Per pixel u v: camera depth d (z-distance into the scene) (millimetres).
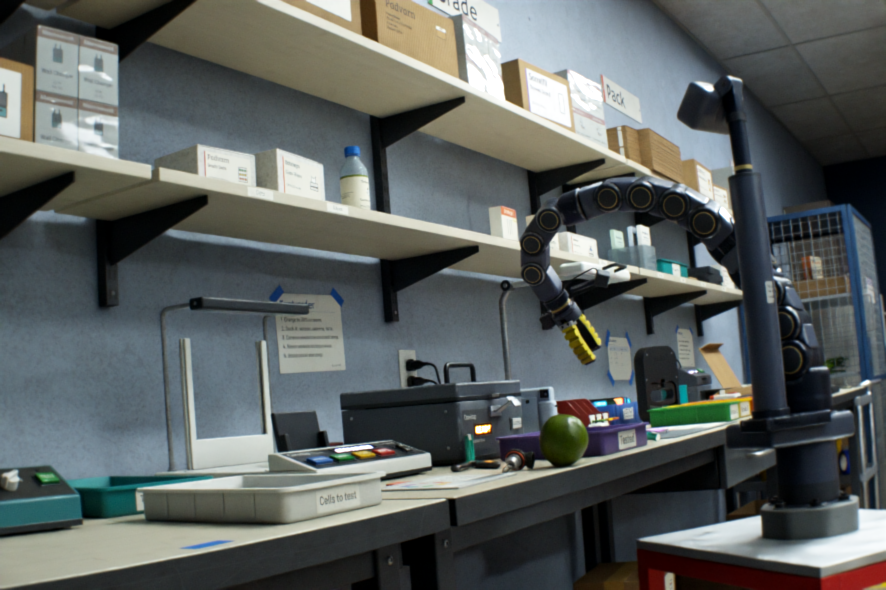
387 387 2255
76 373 1530
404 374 2311
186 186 1416
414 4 2068
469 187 2710
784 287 1496
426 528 1018
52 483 954
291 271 2024
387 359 2270
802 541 1380
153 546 794
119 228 1586
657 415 2332
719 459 2092
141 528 939
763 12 4694
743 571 1338
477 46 2346
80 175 1295
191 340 1759
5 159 1178
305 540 856
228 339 1841
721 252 1555
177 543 809
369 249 2113
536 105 2546
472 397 1670
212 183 1458
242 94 1965
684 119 1503
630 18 4164
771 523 1442
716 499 4298
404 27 2023
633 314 3655
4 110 1196
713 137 5068
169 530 912
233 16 1653
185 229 1731
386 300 2281
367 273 2250
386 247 2104
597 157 2888
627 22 4119
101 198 1439
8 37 1488
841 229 5466
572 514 2991
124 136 1683
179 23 1657
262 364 1631
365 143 2313
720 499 4352
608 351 3392
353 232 1898
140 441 1623
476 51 2335
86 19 1589
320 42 1816
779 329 1419
